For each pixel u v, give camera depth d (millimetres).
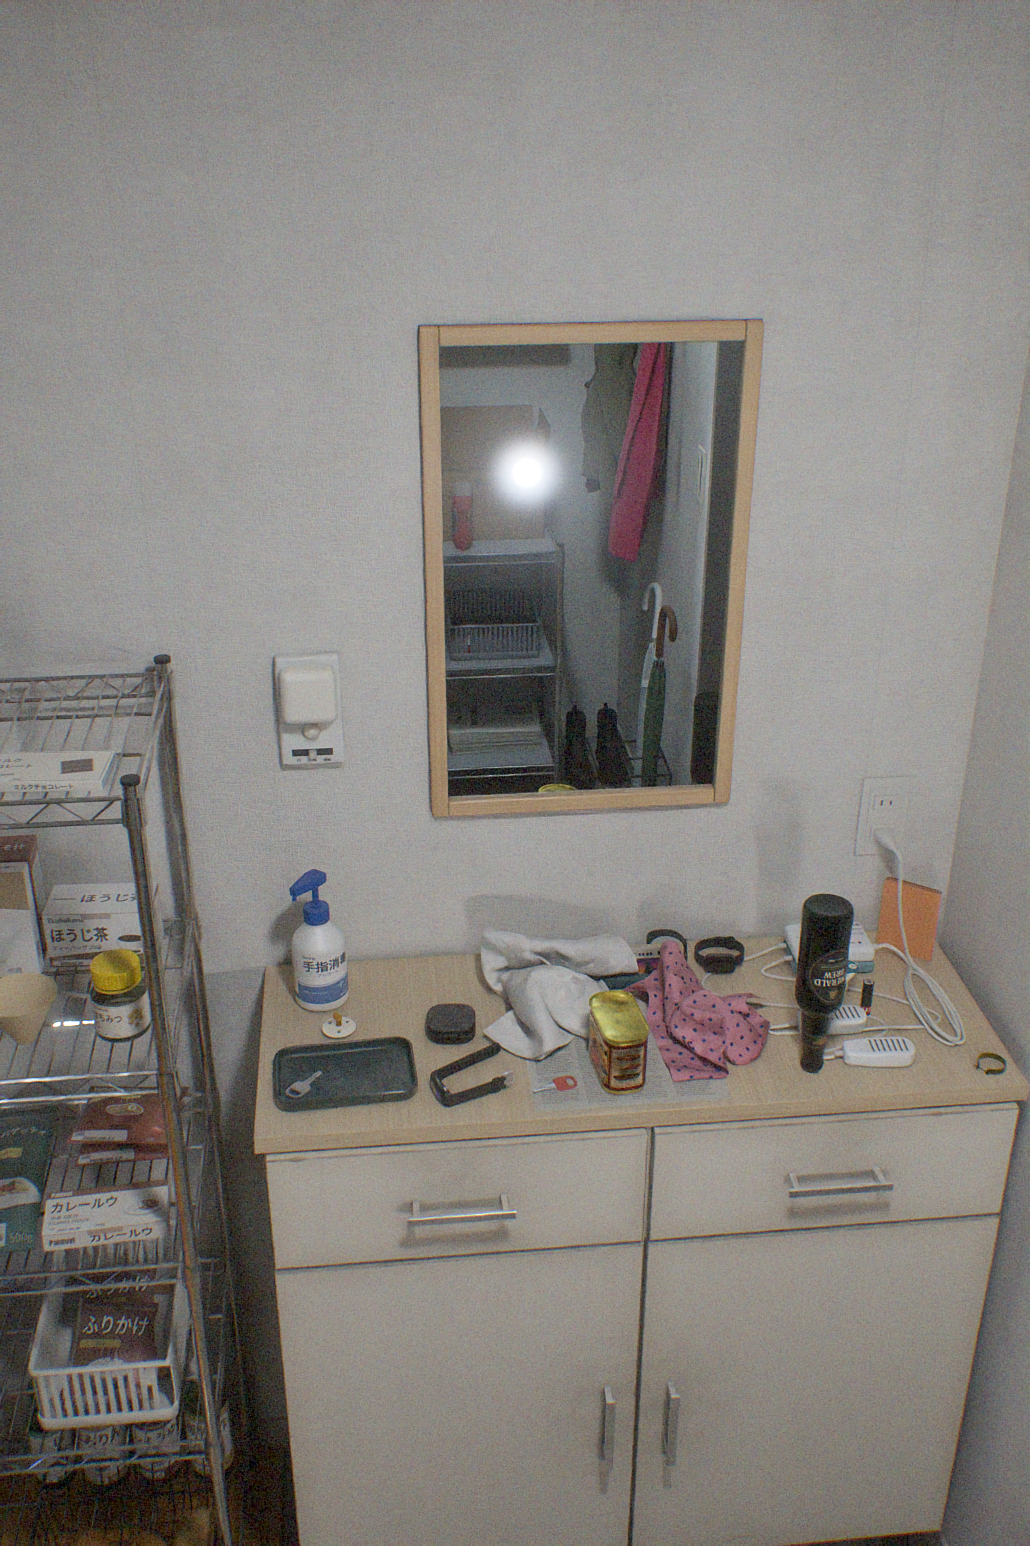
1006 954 1963
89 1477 2305
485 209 1682
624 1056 1799
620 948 2018
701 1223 1878
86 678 1836
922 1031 1943
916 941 2084
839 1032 1930
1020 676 1882
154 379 1725
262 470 1785
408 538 1840
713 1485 2096
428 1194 1811
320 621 1876
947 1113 1842
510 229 1694
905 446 1855
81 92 1588
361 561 1847
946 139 1701
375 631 1889
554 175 1674
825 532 1894
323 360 1736
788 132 1680
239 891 2033
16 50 1564
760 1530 2149
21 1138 2000
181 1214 1796
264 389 1743
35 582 1815
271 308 1704
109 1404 2002
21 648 1850
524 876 2070
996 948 1993
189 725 1919
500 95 1632
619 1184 1835
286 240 1674
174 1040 1809
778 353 1788
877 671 1988
